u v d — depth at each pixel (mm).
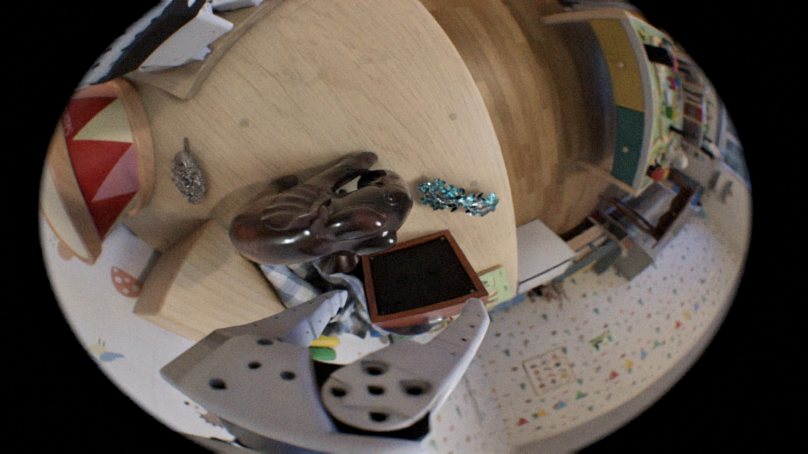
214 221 159
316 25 70
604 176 805
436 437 243
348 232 82
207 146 113
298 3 50
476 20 400
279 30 66
